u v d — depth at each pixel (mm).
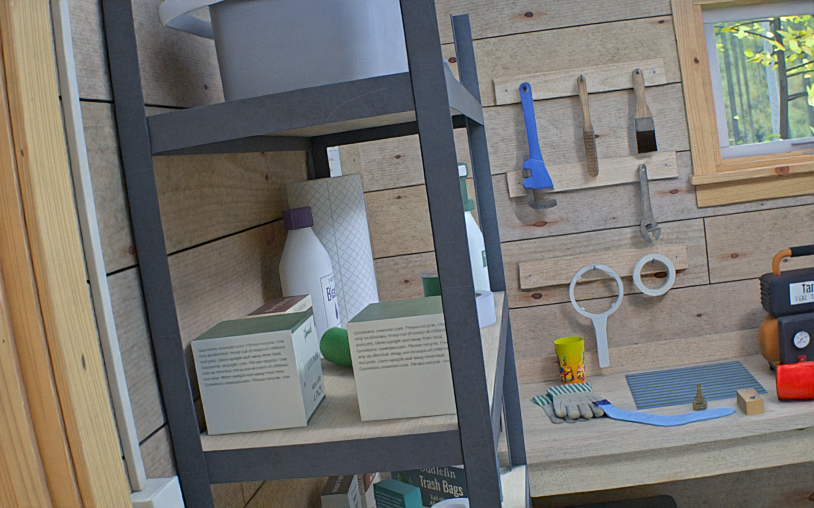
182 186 1124
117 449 826
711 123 2280
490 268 1805
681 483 2421
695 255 2333
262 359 1021
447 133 890
